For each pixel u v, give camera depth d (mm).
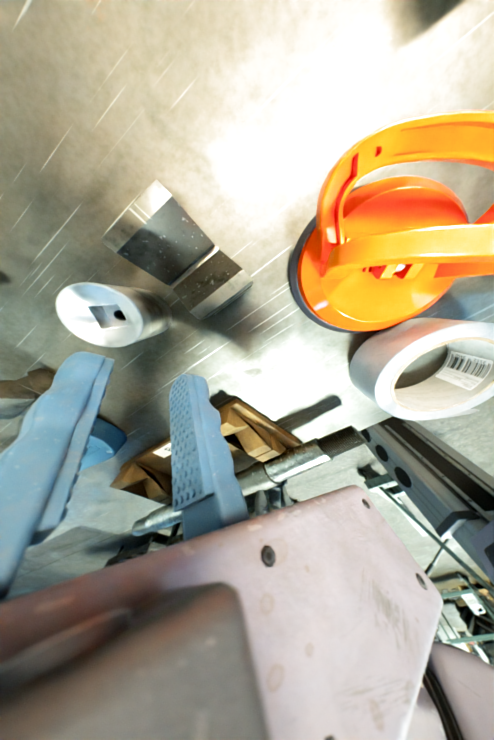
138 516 336
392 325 151
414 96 104
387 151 81
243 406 204
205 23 90
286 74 99
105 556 2619
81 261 137
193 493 61
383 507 2222
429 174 121
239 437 206
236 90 101
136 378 190
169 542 1944
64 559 2610
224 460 71
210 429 80
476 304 166
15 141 107
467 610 5177
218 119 106
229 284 102
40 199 119
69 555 2546
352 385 206
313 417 229
